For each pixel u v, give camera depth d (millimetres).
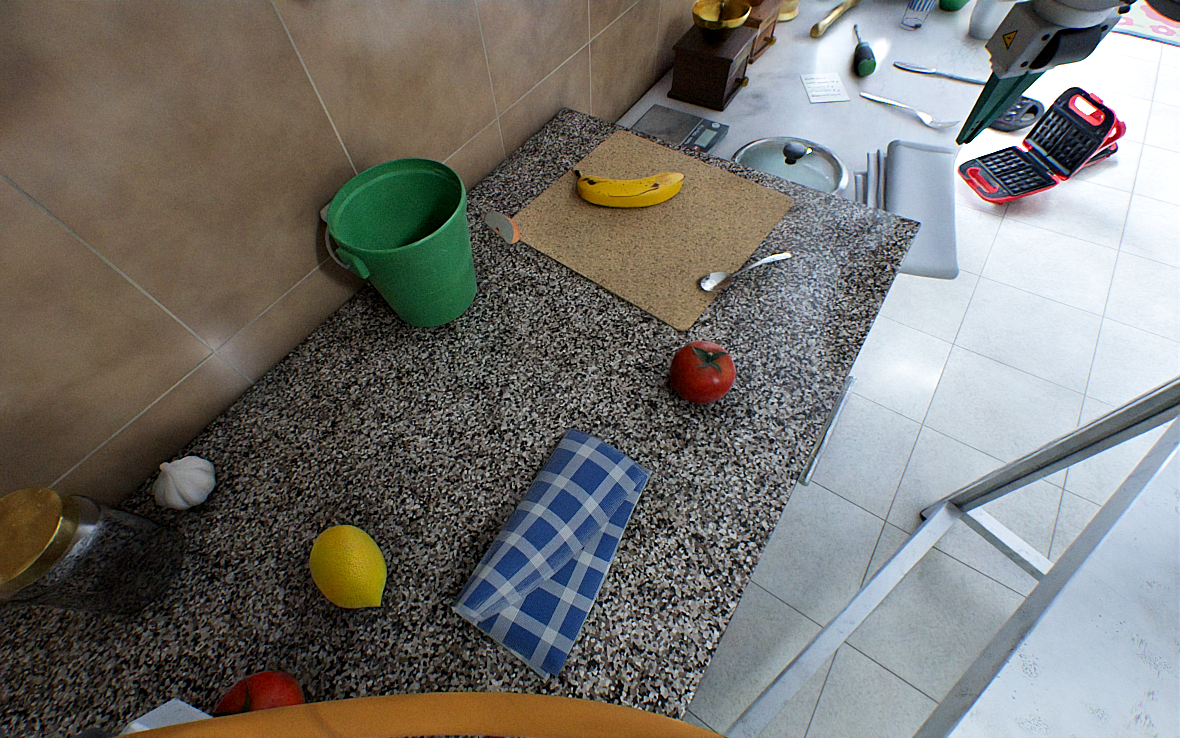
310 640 443
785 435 506
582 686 407
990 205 1830
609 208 705
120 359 470
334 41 496
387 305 648
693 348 505
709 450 505
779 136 954
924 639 1141
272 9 441
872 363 1527
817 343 561
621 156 766
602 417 535
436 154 674
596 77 901
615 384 555
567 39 786
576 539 456
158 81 400
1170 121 1983
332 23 487
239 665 438
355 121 554
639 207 701
